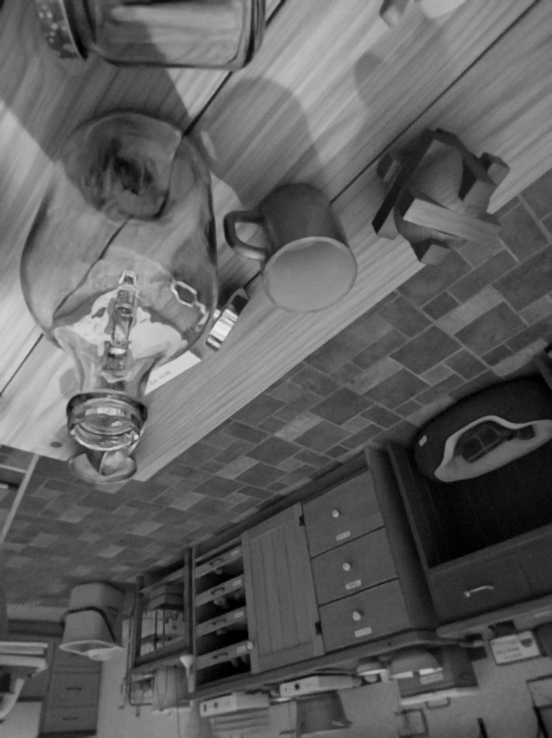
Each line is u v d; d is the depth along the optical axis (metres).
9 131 0.366
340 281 0.425
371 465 2.312
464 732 2.037
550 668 1.895
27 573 3.271
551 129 0.414
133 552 3.168
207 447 2.214
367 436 2.303
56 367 0.581
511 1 0.336
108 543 2.998
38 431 0.682
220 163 0.406
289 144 0.400
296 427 2.165
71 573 3.365
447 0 0.202
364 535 2.167
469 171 0.355
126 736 3.804
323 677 2.216
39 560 3.103
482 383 2.061
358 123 0.392
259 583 2.564
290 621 2.307
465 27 0.346
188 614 2.939
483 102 0.390
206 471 2.396
